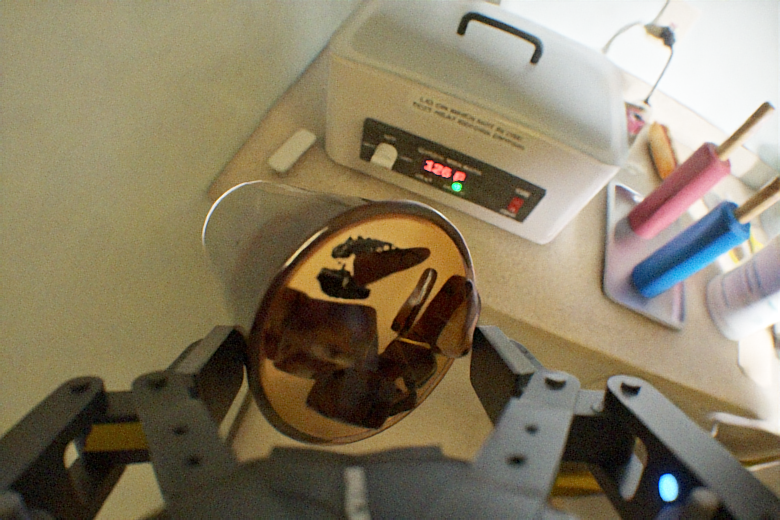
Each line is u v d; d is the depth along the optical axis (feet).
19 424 0.182
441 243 0.412
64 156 0.856
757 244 2.114
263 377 0.337
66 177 0.892
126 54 0.915
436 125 1.437
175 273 1.706
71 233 0.985
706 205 2.158
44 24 0.616
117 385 1.481
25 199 0.773
